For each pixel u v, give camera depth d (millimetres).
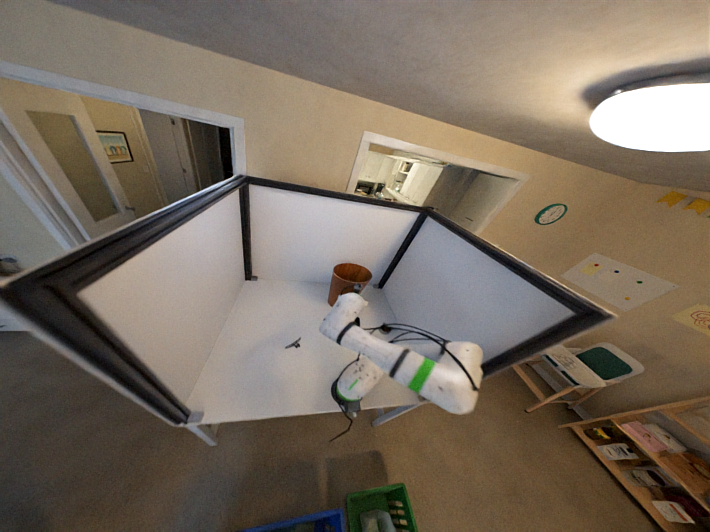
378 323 1430
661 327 1596
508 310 753
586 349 1871
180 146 3092
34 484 1013
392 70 692
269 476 1197
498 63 509
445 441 1536
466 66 557
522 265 697
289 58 801
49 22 828
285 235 1336
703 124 413
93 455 1131
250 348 1076
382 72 727
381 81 816
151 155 2425
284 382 964
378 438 1467
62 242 1480
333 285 1328
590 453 1672
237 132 1154
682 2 273
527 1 324
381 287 1794
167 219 468
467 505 1261
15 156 1142
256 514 1071
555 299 592
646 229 1729
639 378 1660
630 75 440
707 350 1413
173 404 648
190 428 857
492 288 825
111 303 401
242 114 1111
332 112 1155
